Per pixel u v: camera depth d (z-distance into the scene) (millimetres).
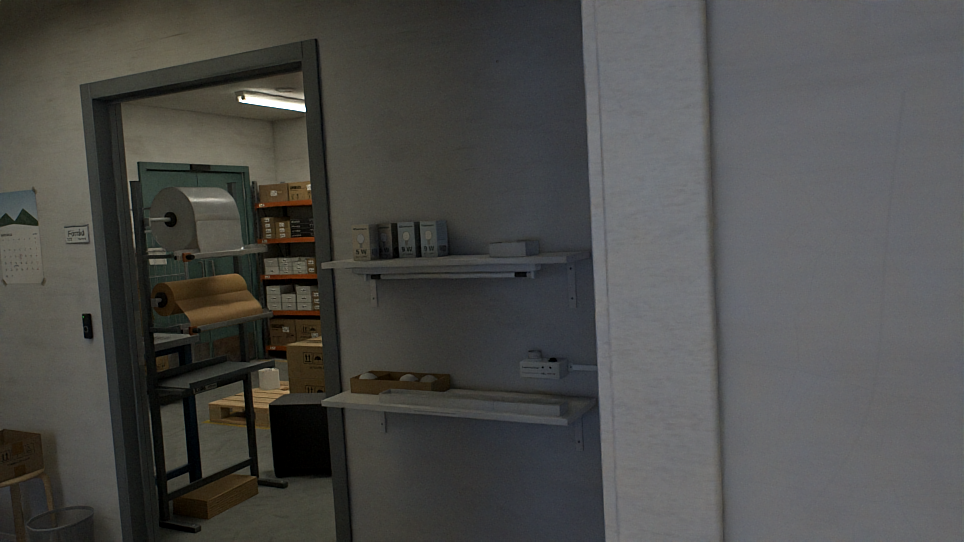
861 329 385
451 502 2544
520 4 2271
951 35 356
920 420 377
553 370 2251
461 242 2436
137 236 3727
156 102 7150
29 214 3412
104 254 3196
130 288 3283
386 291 2583
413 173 2492
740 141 402
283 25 2675
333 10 2574
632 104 414
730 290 412
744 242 406
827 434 396
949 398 370
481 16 2331
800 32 385
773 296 402
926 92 363
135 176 7177
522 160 2314
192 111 7801
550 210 2289
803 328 397
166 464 4871
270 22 2700
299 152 8725
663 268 415
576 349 2292
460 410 2212
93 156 3168
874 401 385
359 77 2552
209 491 4034
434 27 2408
